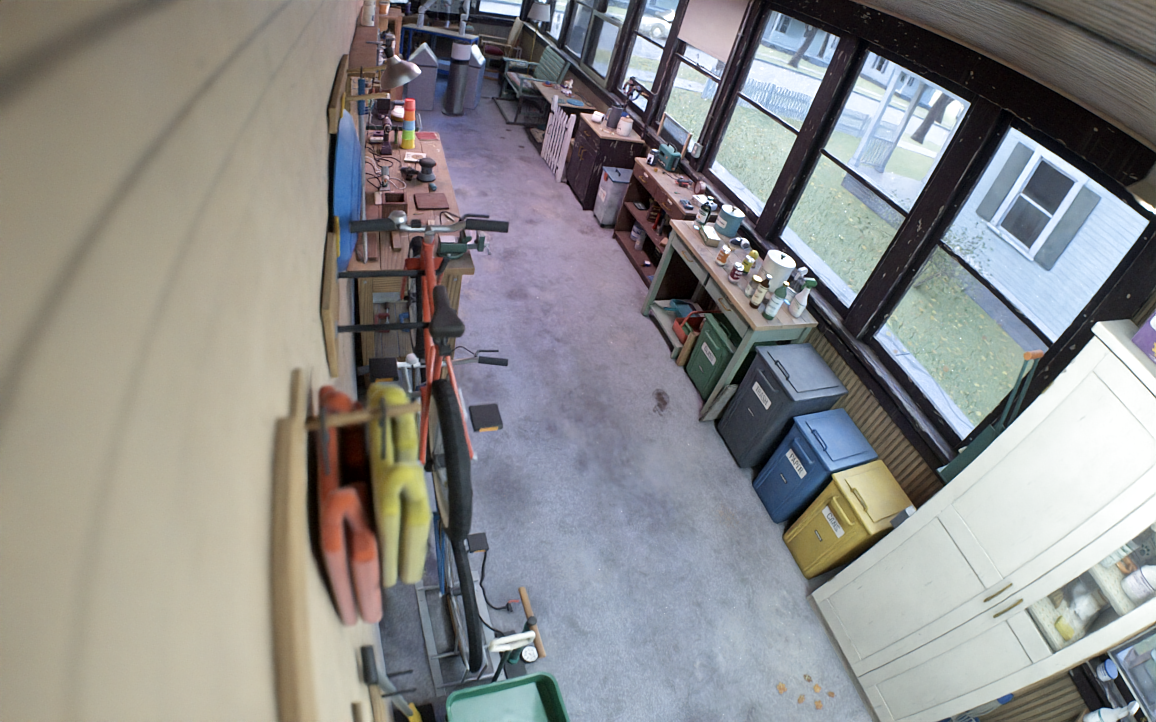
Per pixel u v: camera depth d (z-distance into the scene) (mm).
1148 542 1306
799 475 2691
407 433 777
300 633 371
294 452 484
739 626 2377
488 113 6761
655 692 2056
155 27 188
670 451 3142
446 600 2161
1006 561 1555
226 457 329
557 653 2104
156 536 188
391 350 2865
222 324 341
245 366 404
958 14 1352
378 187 2881
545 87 6057
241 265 399
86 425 142
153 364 216
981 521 1666
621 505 2774
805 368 2865
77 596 115
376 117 3618
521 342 3536
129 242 187
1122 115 1241
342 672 700
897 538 2025
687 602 2426
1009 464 1571
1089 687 1504
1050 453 1425
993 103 1944
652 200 4605
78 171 136
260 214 469
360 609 777
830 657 2324
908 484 2564
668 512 2809
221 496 306
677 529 2738
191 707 180
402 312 3115
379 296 3151
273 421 490
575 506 2702
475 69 6352
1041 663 1358
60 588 108
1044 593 1394
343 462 760
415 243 1566
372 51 2006
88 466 139
